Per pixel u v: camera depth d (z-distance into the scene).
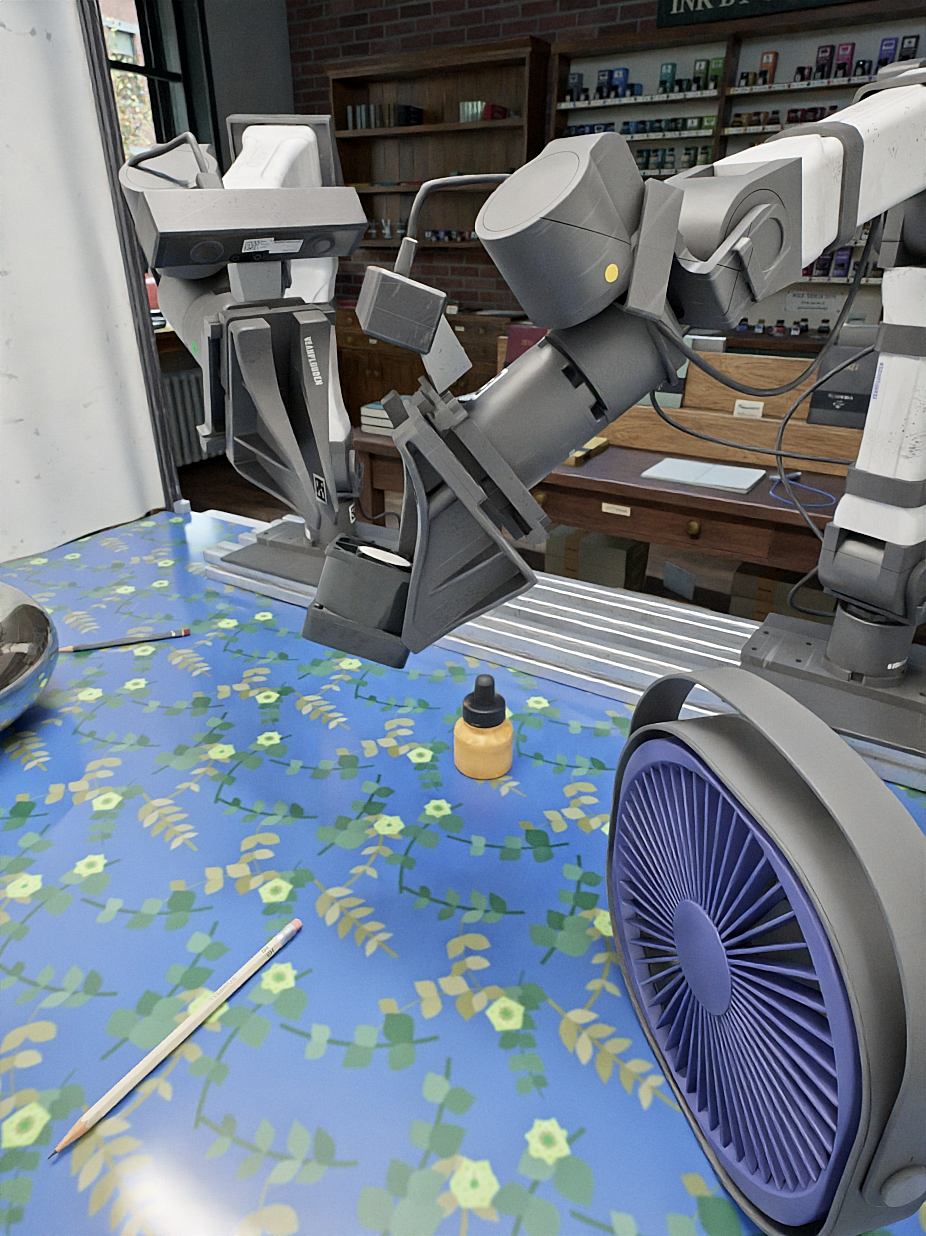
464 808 0.613
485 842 0.579
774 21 3.266
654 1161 0.382
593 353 0.376
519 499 0.389
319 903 0.526
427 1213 0.362
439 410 0.361
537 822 0.598
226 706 0.743
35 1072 0.421
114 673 0.798
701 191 0.384
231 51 4.367
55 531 1.111
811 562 1.673
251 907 0.523
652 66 3.708
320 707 0.742
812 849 0.292
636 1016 0.451
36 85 0.963
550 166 0.343
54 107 0.990
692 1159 0.383
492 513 0.469
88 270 1.073
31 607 0.720
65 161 1.015
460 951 0.491
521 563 0.380
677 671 0.735
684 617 0.829
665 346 0.369
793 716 0.318
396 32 4.324
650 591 2.623
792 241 0.398
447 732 0.706
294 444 0.466
